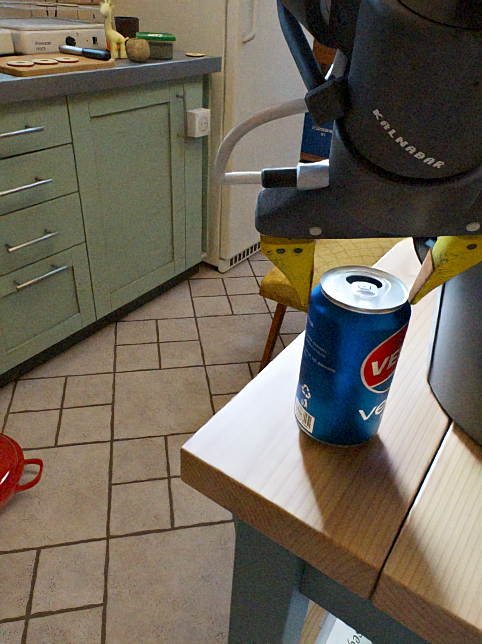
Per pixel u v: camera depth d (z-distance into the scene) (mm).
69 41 1555
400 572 288
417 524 315
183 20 1878
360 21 148
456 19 128
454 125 150
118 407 1592
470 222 225
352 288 314
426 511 323
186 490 1348
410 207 184
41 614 1079
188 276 2290
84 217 1574
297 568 404
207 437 364
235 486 335
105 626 1064
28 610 1084
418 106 147
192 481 365
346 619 418
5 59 1364
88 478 1364
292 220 227
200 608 1101
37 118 1329
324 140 3545
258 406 394
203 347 1874
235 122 1956
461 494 335
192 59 1690
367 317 297
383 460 355
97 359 1783
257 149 2154
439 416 396
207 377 1737
